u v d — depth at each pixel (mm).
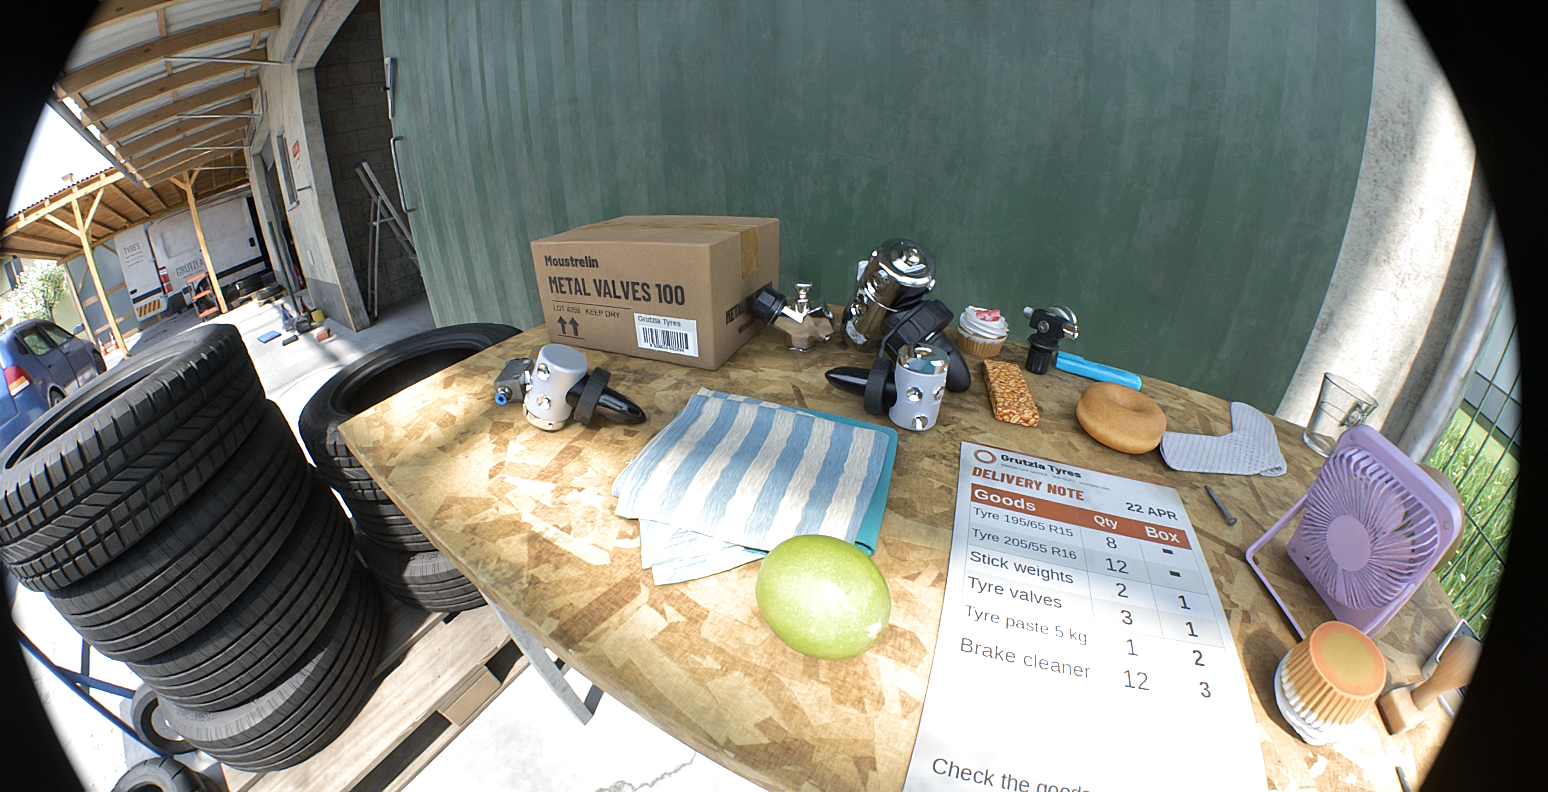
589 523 296
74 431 186
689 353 490
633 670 205
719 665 209
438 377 500
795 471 304
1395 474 111
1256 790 96
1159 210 469
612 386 466
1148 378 476
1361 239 310
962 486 320
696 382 470
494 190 1160
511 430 396
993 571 250
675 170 842
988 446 362
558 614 232
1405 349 301
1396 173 223
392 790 570
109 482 226
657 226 531
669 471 307
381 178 3243
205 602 359
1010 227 604
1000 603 229
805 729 179
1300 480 278
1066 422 392
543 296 542
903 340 429
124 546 243
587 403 366
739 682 201
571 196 1020
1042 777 142
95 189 2207
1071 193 524
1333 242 311
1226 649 167
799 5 576
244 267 6437
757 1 595
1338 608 150
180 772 310
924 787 149
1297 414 483
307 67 1926
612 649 215
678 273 445
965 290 680
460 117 1074
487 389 468
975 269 657
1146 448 326
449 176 1236
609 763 725
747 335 552
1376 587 110
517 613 232
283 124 2482
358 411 938
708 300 447
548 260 507
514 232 1180
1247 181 366
